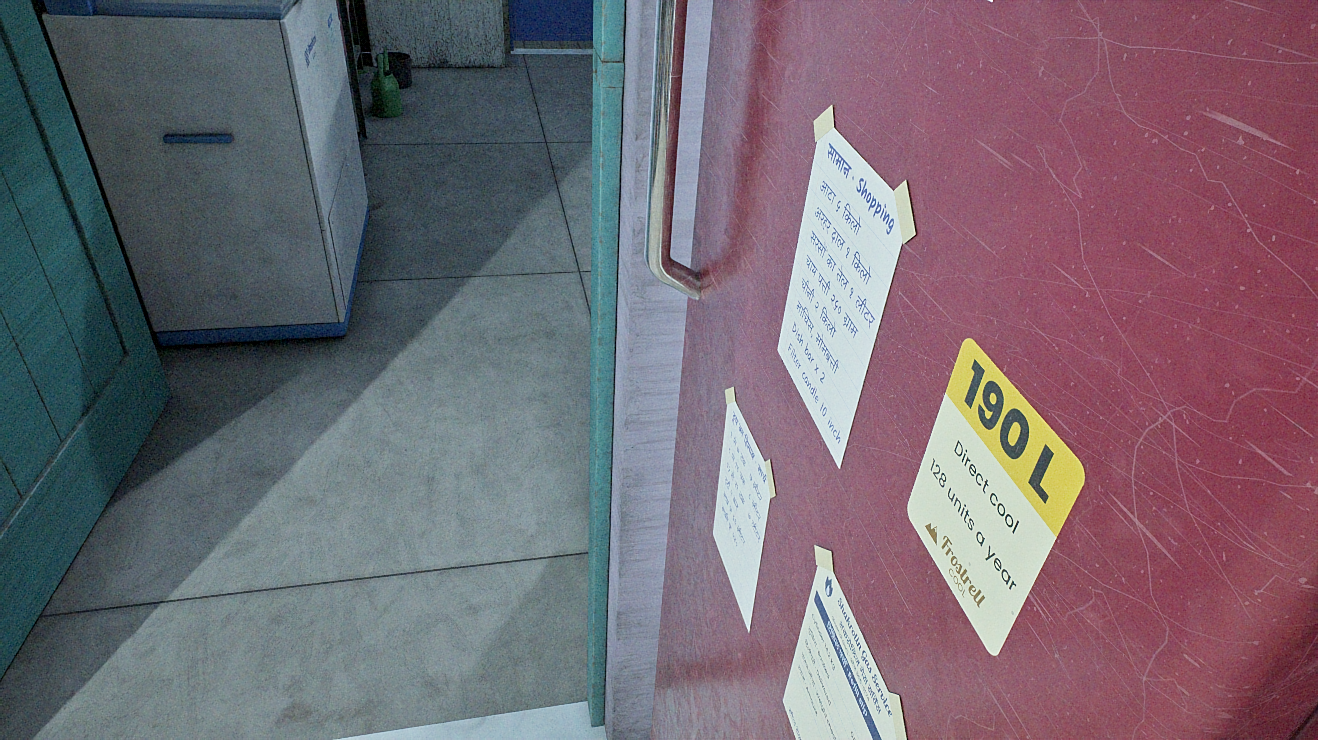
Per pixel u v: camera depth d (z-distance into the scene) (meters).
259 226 2.047
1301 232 0.182
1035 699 0.285
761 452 0.560
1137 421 0.230
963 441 0.315
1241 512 0.201
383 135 3.595
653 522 1.027
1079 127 0.245
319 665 1.442
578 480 1.859
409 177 3.232
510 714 1.384
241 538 1.671
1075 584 0.260
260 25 1.803
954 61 0.305
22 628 1.439
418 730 1.353
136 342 1.851
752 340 0.563
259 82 1.865
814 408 0.459
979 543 0.310
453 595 1.579
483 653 1.477
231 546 1.652
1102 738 0.254
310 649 1.468
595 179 0.866
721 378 0.646
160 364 1.961
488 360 2.230
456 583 1.603
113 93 1.825
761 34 0.505
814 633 0.484
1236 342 0.199
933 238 0.327
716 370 0.659
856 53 0.382
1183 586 0.219
